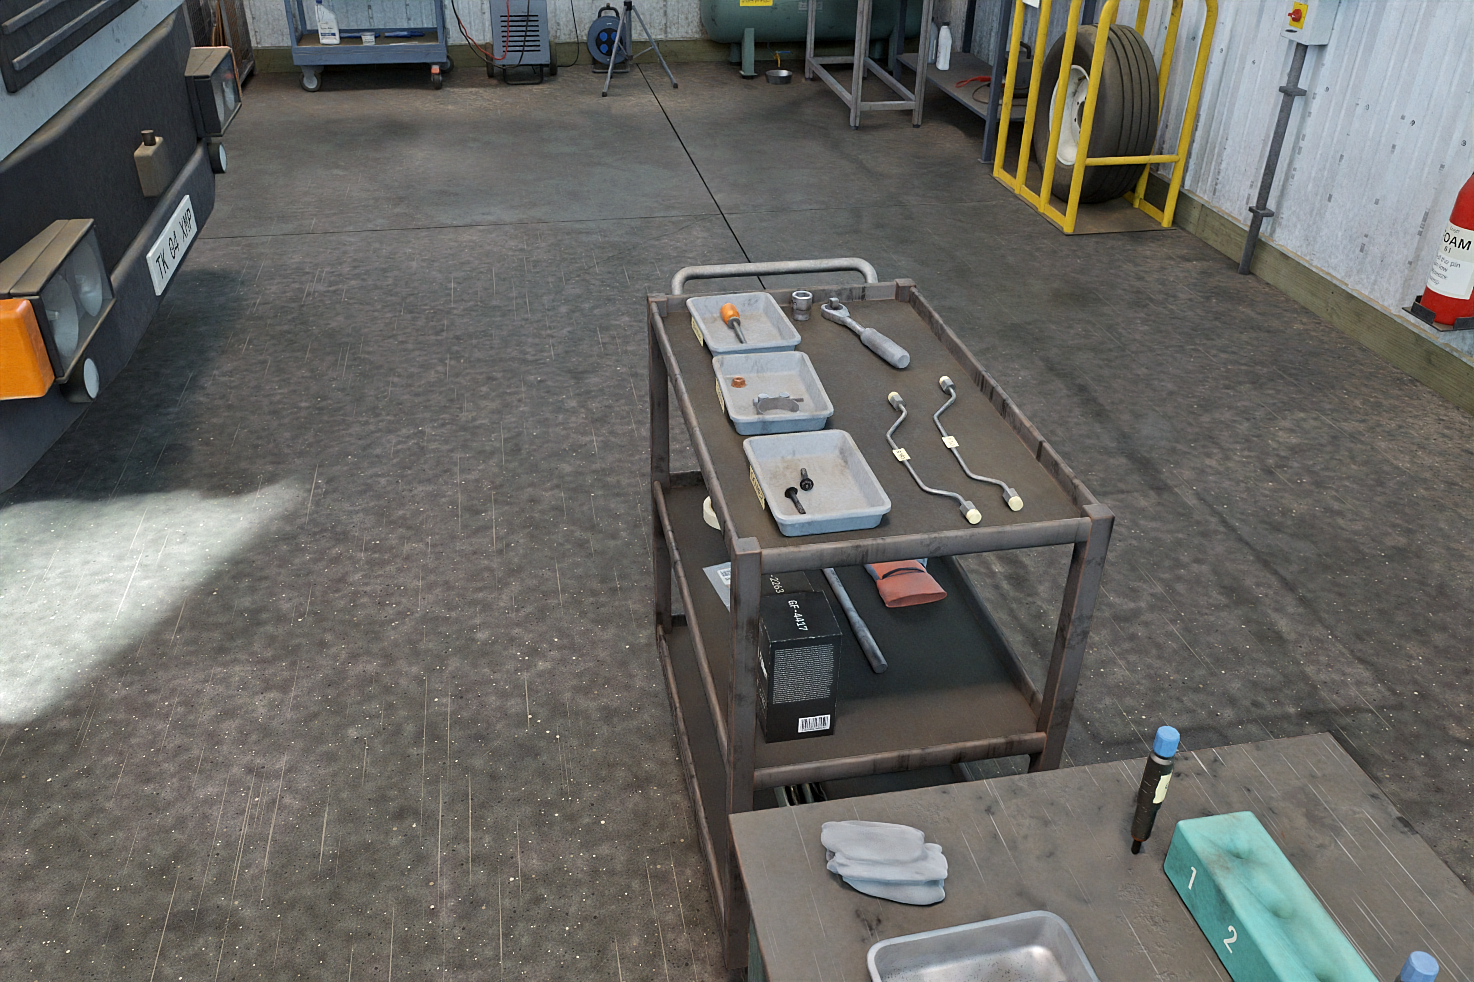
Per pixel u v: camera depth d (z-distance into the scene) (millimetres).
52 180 2542
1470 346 3644
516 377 3752
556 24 7473
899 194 5421
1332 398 3722
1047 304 4336
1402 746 2392
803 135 6256
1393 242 3922
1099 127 4883
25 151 2446
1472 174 3411
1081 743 2384
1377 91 3933
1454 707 2495
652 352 2066
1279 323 4222
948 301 4345
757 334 1968
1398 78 3832
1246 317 4264
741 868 1026
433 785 2257
